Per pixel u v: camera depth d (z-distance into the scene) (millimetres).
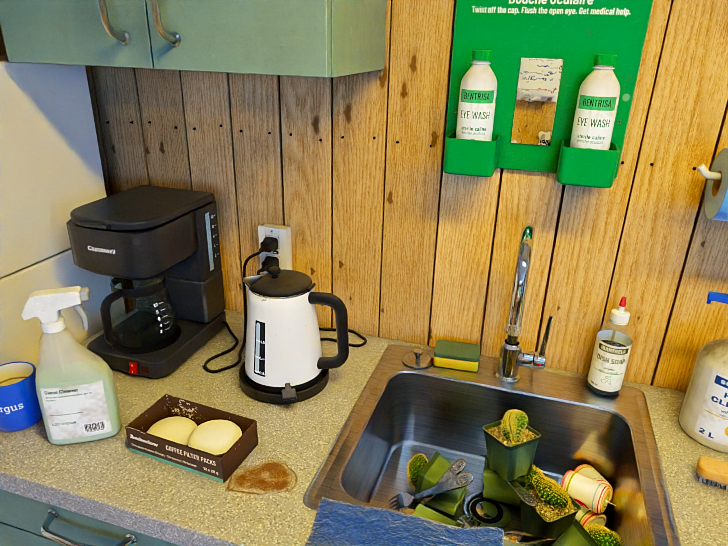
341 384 1126
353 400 1078
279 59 824
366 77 1096
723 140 952
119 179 1370
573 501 978
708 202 929
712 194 914
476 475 1137
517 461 1002
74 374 919
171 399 996
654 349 1124
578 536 894
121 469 894
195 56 863
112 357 1129
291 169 1221
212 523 800
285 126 1187
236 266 1361
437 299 1230
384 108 1108
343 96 1124
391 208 1183
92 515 850
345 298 1301
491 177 1095
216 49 849
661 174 1002
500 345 1224
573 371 1195
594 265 1098
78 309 880
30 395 965
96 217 1022
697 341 1092
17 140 1042
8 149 1027
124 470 892
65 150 1151
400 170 1146
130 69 1248
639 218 1041
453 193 1131
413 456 1184
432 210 1157
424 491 1013
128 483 867
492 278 1172
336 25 816
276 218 1277
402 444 1217
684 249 1037
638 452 958
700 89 936
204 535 785
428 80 1063
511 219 1113
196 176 1300
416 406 1196
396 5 1031
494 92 969
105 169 1373
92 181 1232
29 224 1093
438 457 1075
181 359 1162
